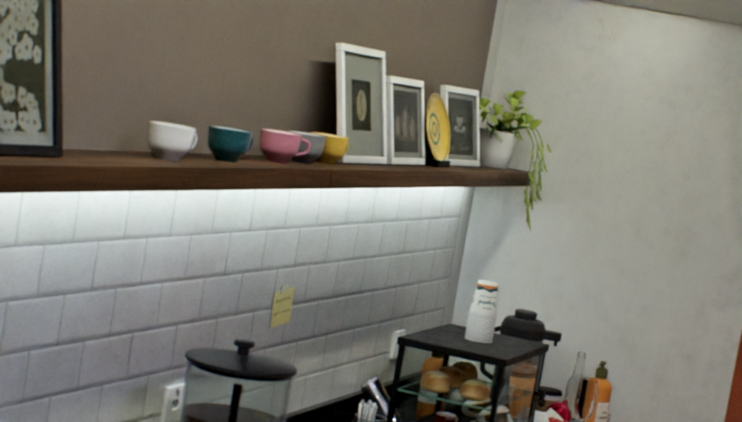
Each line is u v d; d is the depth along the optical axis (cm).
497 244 559.9
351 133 420.4
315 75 417.2
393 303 503.8
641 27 552.5
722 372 558.6
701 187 554.9
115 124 328.4
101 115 322.7
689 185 555.1
